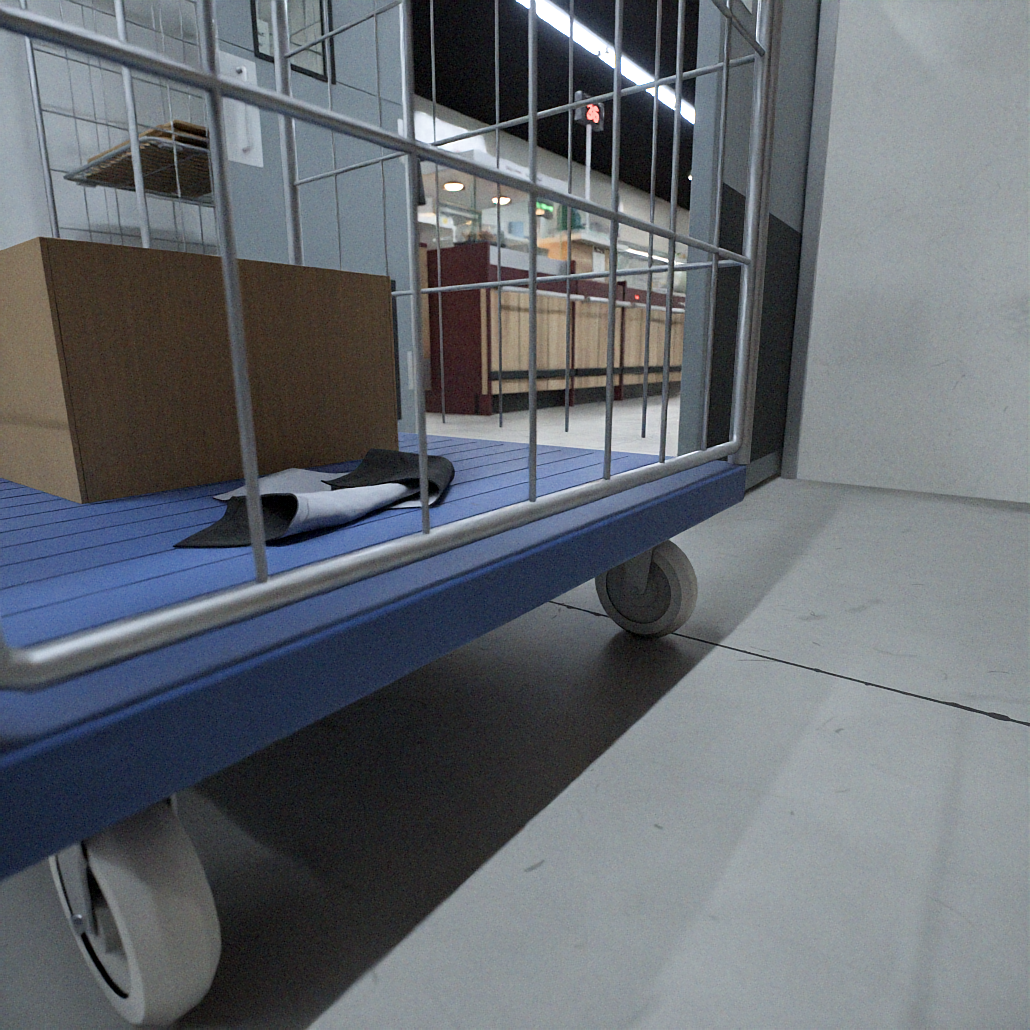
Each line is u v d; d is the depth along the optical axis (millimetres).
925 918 375
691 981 340
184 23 2684
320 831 452
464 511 500
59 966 348
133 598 323
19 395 581
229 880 409
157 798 237
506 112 7071
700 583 945
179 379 587
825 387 1660
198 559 384
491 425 3191
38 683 203
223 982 340
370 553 308
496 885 405
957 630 773
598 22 5147
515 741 559
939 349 1495
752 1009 324
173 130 1925
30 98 2314
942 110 1401
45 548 412
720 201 578
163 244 2756
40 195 2385
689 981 340
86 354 524
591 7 4921
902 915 378
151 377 567
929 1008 322
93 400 533
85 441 533
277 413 671
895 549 1102
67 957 354
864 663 693
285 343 666
